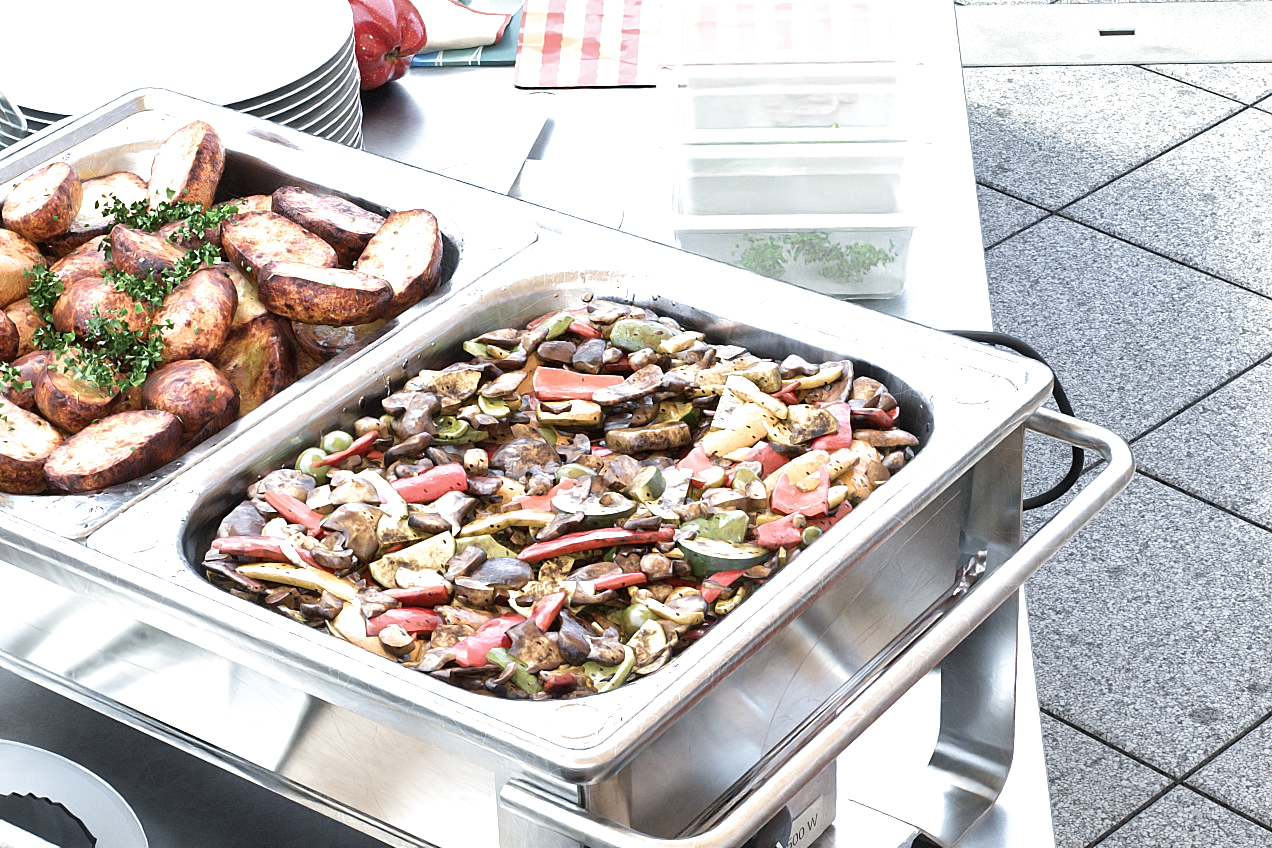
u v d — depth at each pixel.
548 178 2.061
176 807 1.532
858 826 1.454
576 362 1.462
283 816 1.524
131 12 2.095
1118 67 4.252
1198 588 3.206
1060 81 4.221
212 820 1.523
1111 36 4.338
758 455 1.373
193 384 1.401
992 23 4.387
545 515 1.337
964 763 1.526
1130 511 3.331
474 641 1.259
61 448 1.379
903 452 1.392
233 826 1.518
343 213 1.571
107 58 2.034
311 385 1.423
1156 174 3.983
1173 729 3.008
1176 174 3.981
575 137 2.138
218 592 1.286
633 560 1.312
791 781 1.198
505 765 1.207
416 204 1.573
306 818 1.522
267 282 1.471
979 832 1.496
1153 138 4.069
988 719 1.511
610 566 1.301
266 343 1.492
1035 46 4.318
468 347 1.466
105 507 1.343
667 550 1.310
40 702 1.609
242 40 2.051
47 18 2.071
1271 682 3.067
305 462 1.382
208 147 1.604
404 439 1.415
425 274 1.497
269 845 1.505
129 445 1.372
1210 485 3.368
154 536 1.323
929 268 1.966
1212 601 3.186
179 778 1.552
